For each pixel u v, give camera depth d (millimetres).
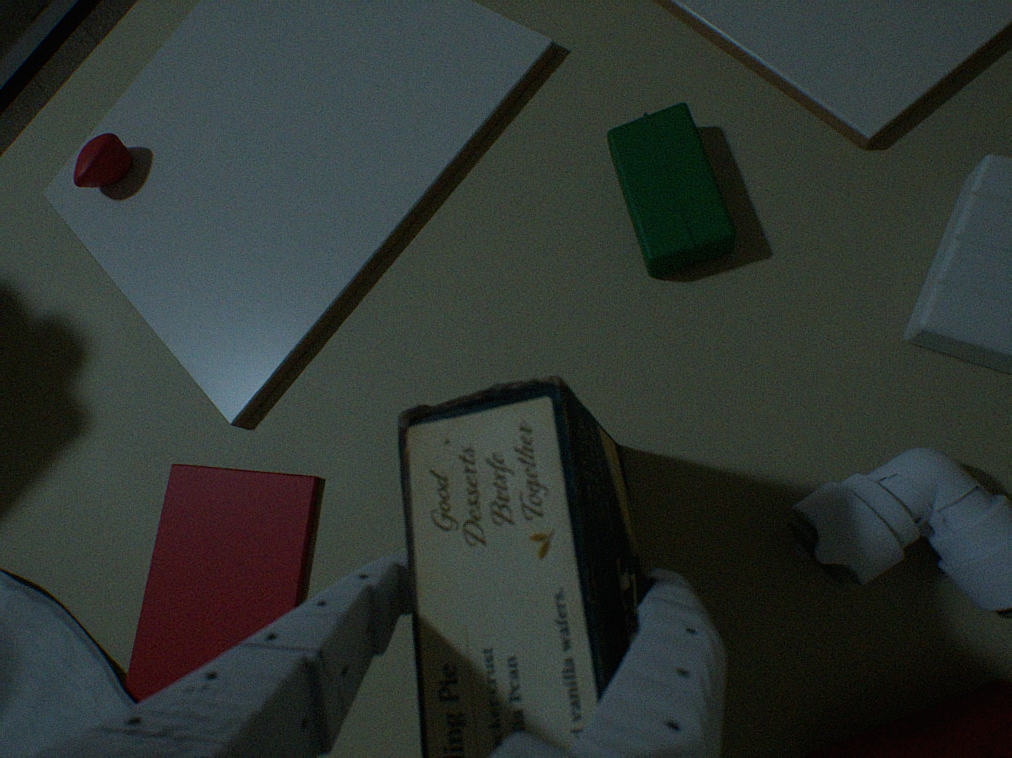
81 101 315
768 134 187
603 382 185
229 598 205
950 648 141
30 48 1663
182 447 232
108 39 322
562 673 85
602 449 124
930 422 154
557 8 227
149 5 317
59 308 278
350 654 88
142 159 274
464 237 214
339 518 202
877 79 174
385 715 180
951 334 145
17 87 1746
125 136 283
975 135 167
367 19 249
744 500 163
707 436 171
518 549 93
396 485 198
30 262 294
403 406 205
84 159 260
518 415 99
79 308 273
